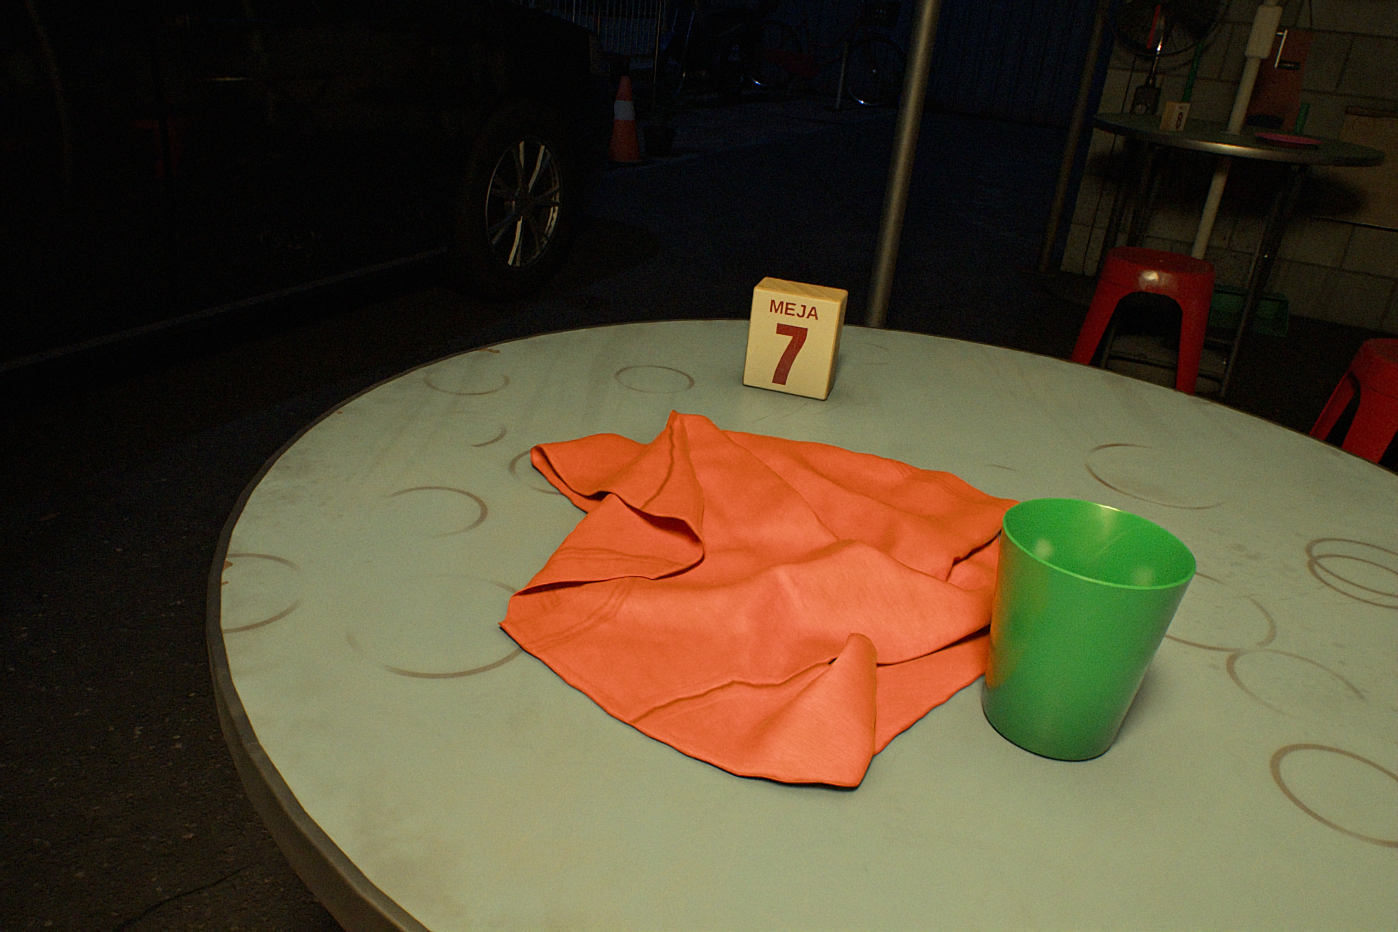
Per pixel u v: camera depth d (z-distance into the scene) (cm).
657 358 86.4
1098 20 420.2
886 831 39.9
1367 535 67.8
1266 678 51.7
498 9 304.5
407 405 72.8
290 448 65.1
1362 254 413.6
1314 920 37.8
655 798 40.4
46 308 205.9
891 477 67.8
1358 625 57.2
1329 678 52.2
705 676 47.0
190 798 138.7
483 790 40.0
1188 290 273.5
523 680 46.3
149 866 128.1
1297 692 50.9
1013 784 43.0
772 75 1137.2
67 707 152.5
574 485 63.0
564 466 64.3
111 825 133.4
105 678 159.0
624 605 51.4
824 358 79.5
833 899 36.7
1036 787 43.0
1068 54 1003.2
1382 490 74.8
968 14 1029.1
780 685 46.9
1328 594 60.1
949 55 1051.2
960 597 51.5
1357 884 39.7
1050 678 42.8
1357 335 411.9
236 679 44.6
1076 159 827.8
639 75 924.0
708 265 419.5
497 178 323.6
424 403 73.4
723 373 84.5
